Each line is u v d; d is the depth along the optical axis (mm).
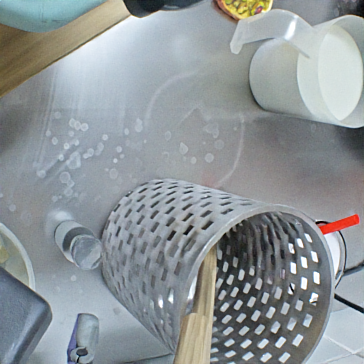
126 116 458
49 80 422
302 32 449
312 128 559
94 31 424
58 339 450
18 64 398
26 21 232
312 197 570
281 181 547
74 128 437
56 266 443
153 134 472
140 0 241
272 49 479
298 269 400
